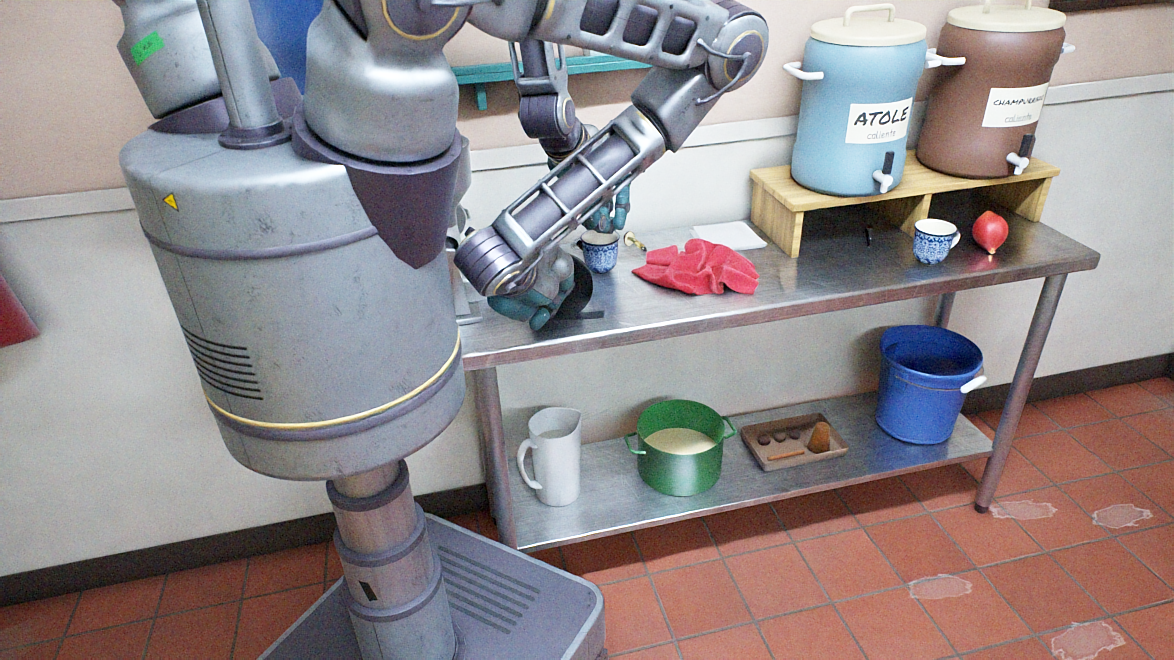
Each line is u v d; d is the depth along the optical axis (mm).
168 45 898
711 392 2172
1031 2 1624
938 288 1608
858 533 2068
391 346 942
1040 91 1621
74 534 1902
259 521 2019
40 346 1644
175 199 797
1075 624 1811
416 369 987
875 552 2011
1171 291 2420
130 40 898
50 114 1429
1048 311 1768
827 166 1626
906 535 2057
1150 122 2059
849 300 1566
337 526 1280
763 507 2160
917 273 1622
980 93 1621
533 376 1995
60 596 1978
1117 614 1831
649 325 1481
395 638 1306
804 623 1833
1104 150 2070
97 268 1590
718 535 2077
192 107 912
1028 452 2321
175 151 867
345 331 896
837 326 2160
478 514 2172
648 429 2013
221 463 1900
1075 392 2553
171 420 1807
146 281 1627
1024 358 1850
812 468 1969
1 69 1375
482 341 1448
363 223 853
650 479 1909
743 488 1914
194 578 2011
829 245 1750
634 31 937
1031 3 1625
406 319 946
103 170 1498
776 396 2241
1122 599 1866
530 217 1057
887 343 2078
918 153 1801
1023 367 1860
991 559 1980
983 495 2080
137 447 1822
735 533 2081
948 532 2062
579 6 857
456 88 824
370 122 790
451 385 1071
